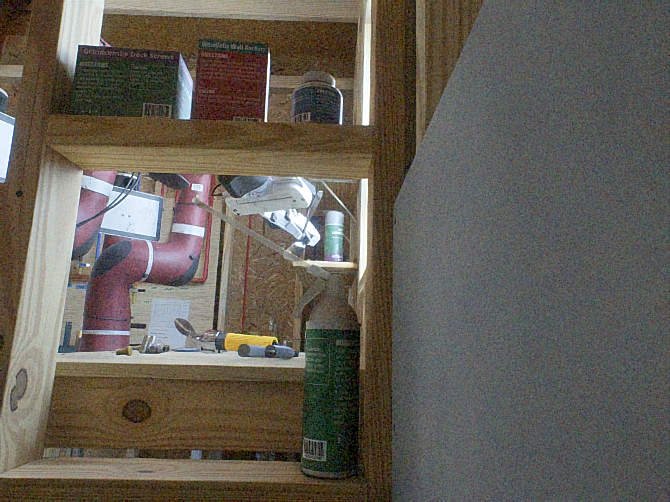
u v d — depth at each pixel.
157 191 2.680
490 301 0.198
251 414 0.624
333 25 2.649
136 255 1.472
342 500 0.490
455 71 0.272
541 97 0.155
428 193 0.339
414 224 0.395
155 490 0.492
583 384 0.124
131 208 1.594
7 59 2.912
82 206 1.123
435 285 0.306
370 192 0.589
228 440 0.618
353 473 0.518
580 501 0.125
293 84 2.809
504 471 0.178
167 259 1.534
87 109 0.579
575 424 0.128
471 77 0.238
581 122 0.129
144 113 0.582
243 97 0.602
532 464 0.154
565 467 0.133
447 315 0.272
